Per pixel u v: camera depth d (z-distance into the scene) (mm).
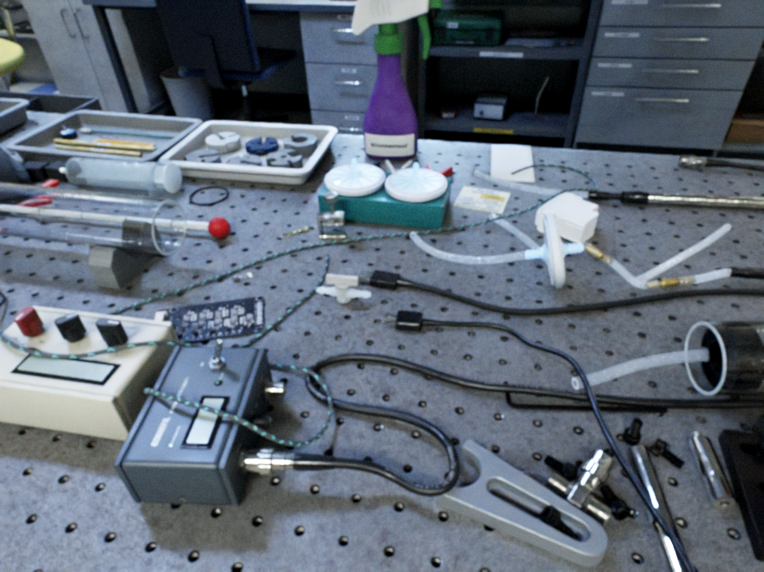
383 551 279
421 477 312
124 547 285
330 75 2490
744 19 2185
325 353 395
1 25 3359
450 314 426
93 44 2943
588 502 283
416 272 472
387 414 338
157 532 291
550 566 271
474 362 383
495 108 2762
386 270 475
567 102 2989
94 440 340
